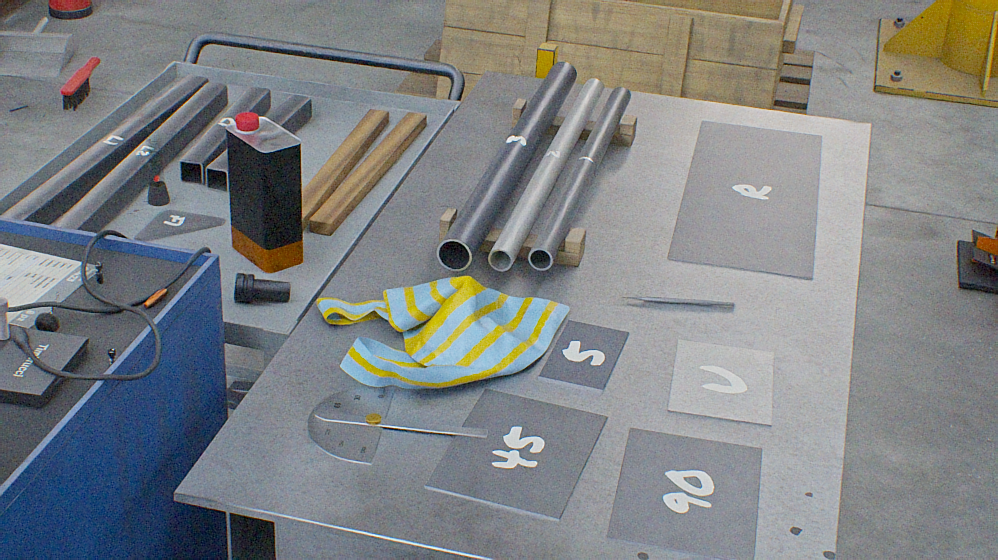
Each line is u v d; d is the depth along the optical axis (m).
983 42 4.886
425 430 1.633
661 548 1.477
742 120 2.457
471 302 1.755
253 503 1.515
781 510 1.541
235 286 1.958
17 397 1.452
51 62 4.769
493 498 1.534
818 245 2.072
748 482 1.576
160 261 1.724
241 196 2.045
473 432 1.633
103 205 2.138
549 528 1.499
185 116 2.423
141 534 1.631
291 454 1.591
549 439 1.630
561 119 2.379
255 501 1.518
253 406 1.668
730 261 2.015
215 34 2.693
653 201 2.173
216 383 1.771
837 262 2.029
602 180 2.230
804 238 2.084
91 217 2.105
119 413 1.523
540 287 1.934
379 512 1.511
